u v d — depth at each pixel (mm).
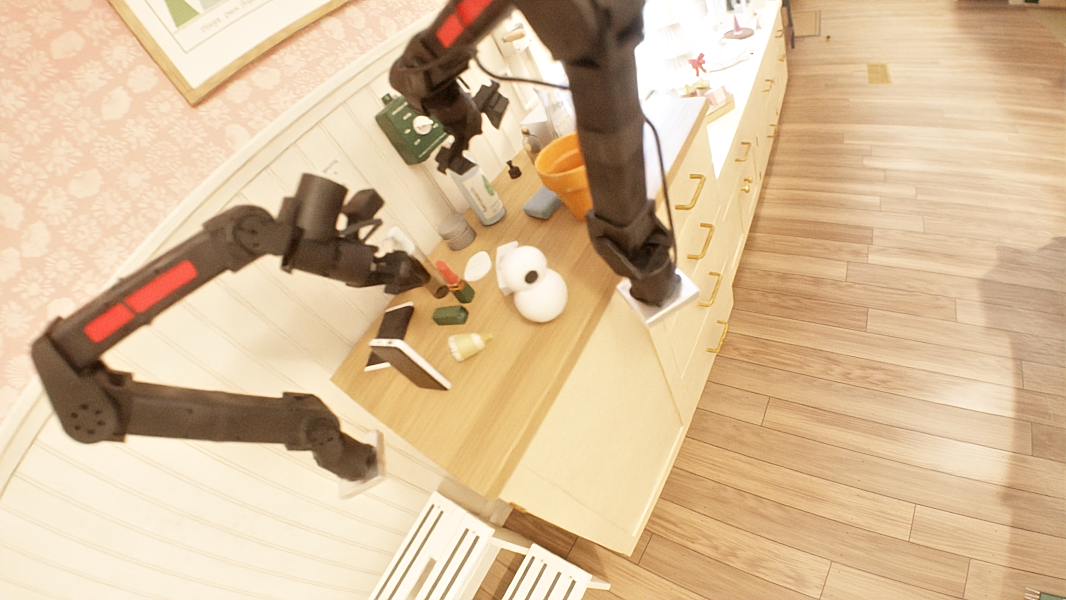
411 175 847
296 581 714
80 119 370
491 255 779
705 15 1653
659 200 710
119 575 431
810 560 836
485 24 322
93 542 404
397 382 648
